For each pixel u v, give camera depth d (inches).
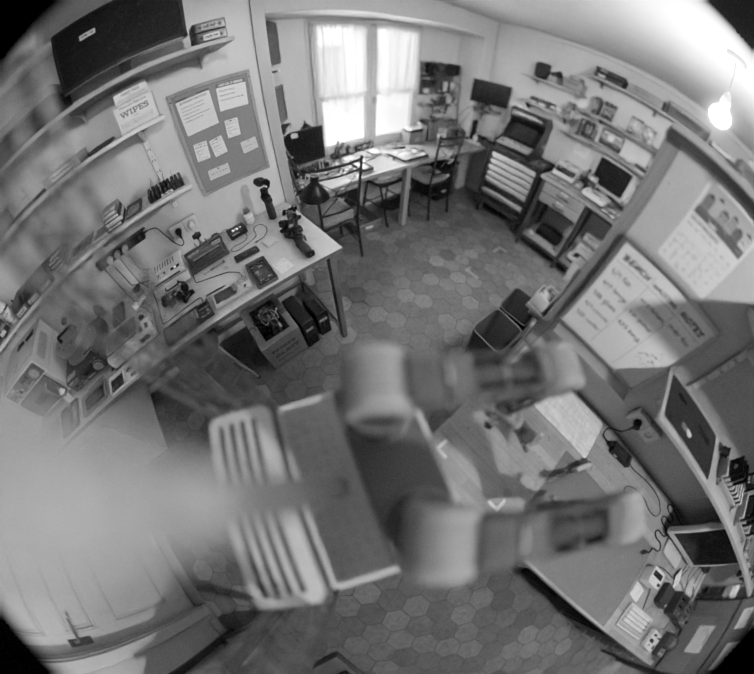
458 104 93.65
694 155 9.23
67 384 28.34
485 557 10.35
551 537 10.83
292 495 6.90
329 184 73.69
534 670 26.22
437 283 91.89
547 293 36.02
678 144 10.06
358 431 19.18
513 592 42.20
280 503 5.73
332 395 24.68
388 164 82.67
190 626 26.87
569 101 60.25
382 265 95.81
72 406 29.61
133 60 14.64
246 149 43.24
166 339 11.48
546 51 52.07
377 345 16.47
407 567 10.78
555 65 54.51
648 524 24.44
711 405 16.91
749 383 11.09
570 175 74.81
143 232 38.84
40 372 23.42
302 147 72.43
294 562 14.92
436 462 20.21
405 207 101.11
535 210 107.89
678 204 13.50
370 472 19.74
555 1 17.74
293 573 14.43
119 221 28.97
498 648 33.11
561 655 27.38
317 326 76.84
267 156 48.04
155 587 31.02
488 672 28.69
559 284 95.23
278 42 40.89
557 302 33.91
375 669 31.54
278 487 6.11
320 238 51.48
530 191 90.95
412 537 11.69
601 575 21.65
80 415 29.14
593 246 88.23
